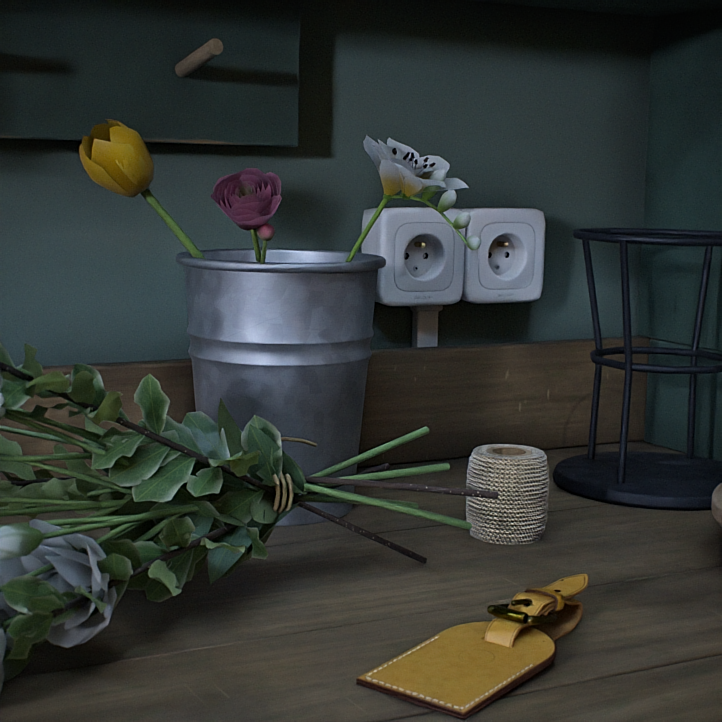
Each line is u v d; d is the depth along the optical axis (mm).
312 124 1113
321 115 1116
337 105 1121
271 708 632
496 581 834
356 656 701
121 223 1048
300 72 1101
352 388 959
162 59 1008
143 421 738
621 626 757
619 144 1265
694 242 994
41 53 965
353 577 836
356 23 1119
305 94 1106
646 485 1044
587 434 1247
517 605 713
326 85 1114
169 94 1014
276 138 1060
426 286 1140
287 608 775
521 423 1209
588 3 1143
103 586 640
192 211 1074
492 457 913
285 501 770
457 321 1207
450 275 1150
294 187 1113
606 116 1253
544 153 1226
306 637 728
